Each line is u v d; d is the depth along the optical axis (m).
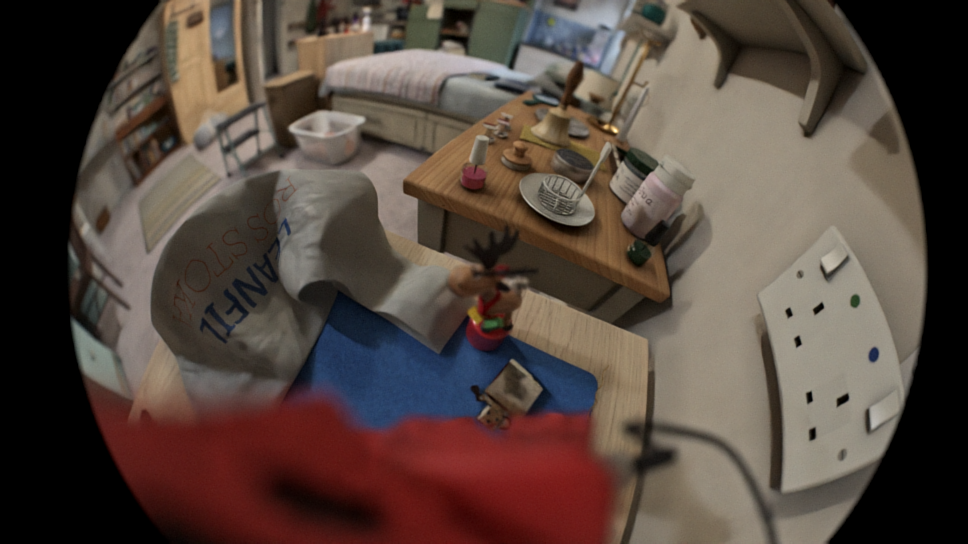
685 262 0.275
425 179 0.269
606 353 0.225
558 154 0.342
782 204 0.129
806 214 0.099
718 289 0.201
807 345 0.065
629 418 0.187
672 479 0.140
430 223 0.325
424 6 1.991
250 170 1.170
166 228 0.672
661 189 0.249
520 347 0.207
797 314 0.080
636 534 0.125
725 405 0.135
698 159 0.293
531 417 0.055
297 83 1.085
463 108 1.257
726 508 0.071
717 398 0.147
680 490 0.123
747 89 0.172
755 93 0.157
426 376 0.173
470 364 0.188
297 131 1.139
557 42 2.596
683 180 0.228
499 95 1.164
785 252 0.121
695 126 0.312
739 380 0.133
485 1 1.886
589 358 0.218
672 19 0.445
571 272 0.320
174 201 0.790
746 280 0.164
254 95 1.828
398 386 0.163
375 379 0.161
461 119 1.361
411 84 1.186
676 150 0.370
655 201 0.261
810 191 0.093
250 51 1.292
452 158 0.309
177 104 0.710
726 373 0.151
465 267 0.124
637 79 0.754
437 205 0.274
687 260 0.272
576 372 0.203
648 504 0.142
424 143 1.544
